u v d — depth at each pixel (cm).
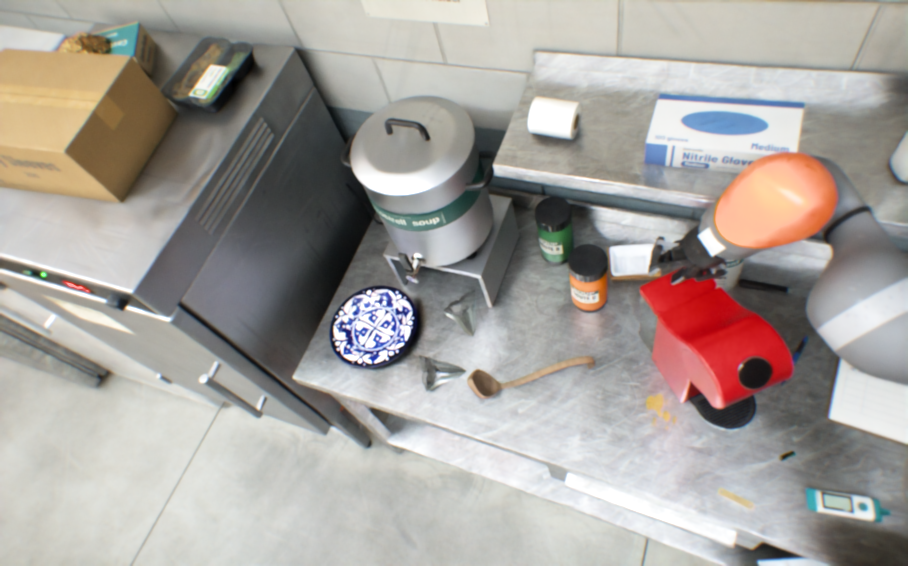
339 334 171.5
